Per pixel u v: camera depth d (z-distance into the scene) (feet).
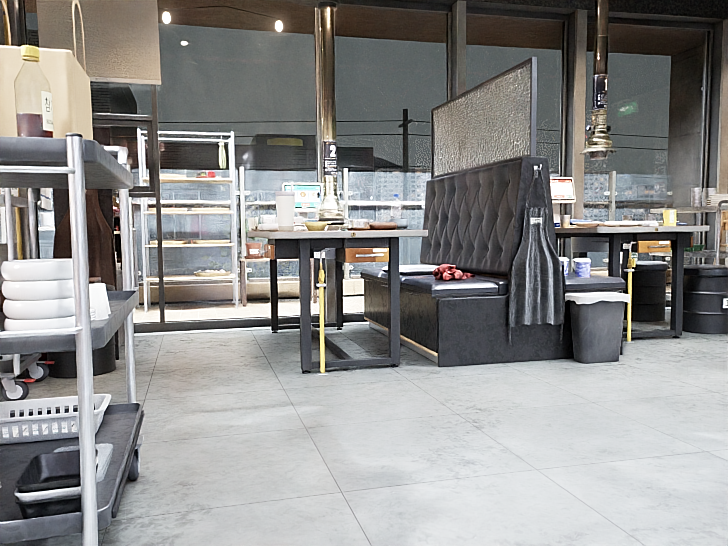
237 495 5.836
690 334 14.163
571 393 9.252
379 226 10.857
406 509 5.500
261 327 15.729
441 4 16.446
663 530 5.114
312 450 6.980
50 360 10.708
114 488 4.155
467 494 5.795
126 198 6.081
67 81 3.945
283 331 15.150
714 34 18.554
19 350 3.672
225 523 5.289
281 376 10.506
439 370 10.809
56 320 3.834
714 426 7.720
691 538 4.988
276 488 5.977
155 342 13.890
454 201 14.166
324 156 14.015
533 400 8.893
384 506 5.563
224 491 5.929
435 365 11.205
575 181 17.324
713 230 18.724
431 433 7.507
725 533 5.072
